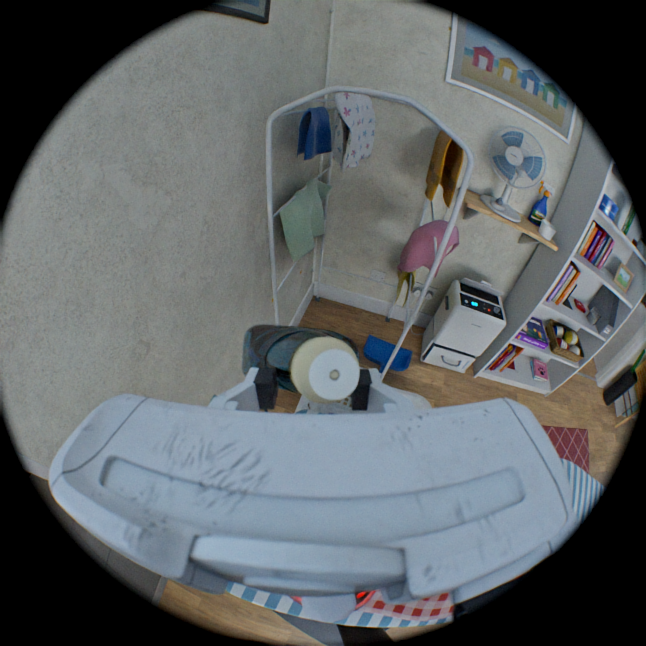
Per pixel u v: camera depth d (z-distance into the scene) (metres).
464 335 1.206
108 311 0.326
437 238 0.696
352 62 0.677
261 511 0.056
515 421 0.077
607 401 1.161
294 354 0.123
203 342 0.662
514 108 0.549
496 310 1.076
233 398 0.115
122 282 0.344
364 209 1.235
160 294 0.451
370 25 0.497
